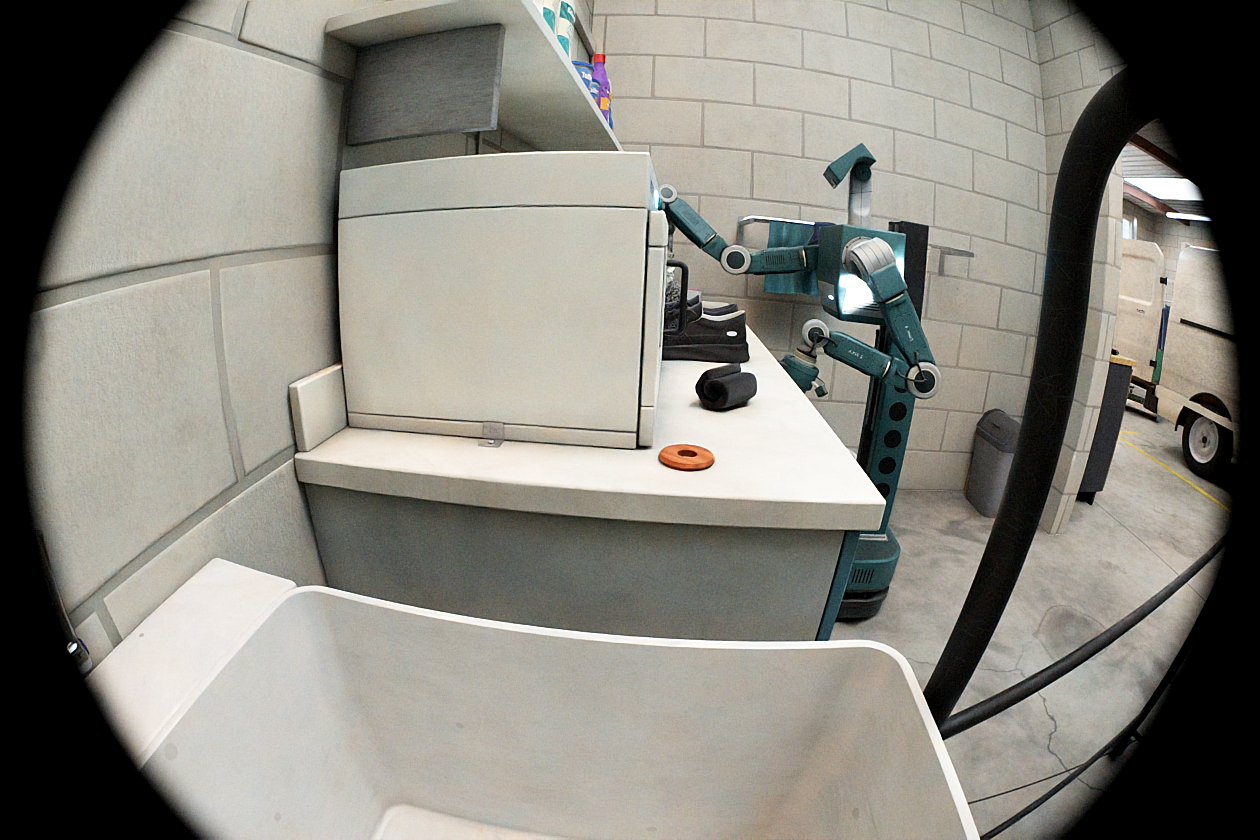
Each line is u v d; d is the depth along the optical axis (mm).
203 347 378
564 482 519
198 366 374
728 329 1039
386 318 579
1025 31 1741
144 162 256
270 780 281
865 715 354
